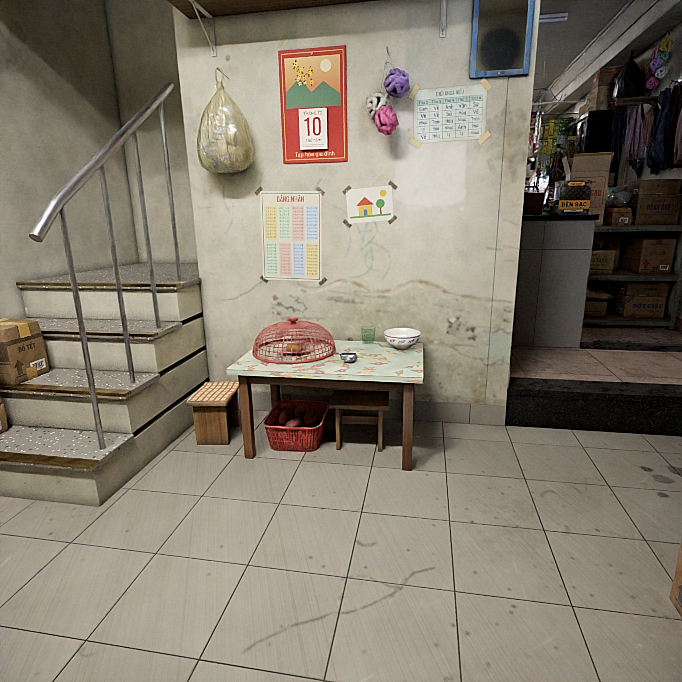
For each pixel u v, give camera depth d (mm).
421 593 1242
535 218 2632
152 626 1155
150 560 1382
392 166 2000
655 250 3920
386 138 1974
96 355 2005
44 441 1756
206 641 1111
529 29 1764
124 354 1978
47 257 2403
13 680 1024
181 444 2090
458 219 2009
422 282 2110
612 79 5128
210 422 2047
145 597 1244
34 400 1849
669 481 1740
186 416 2225
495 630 1128
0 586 1290
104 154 1631
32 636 1132
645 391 2097
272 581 1292
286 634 1127
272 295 2259
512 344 2861
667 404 2057
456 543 1429
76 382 1873
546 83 6313
